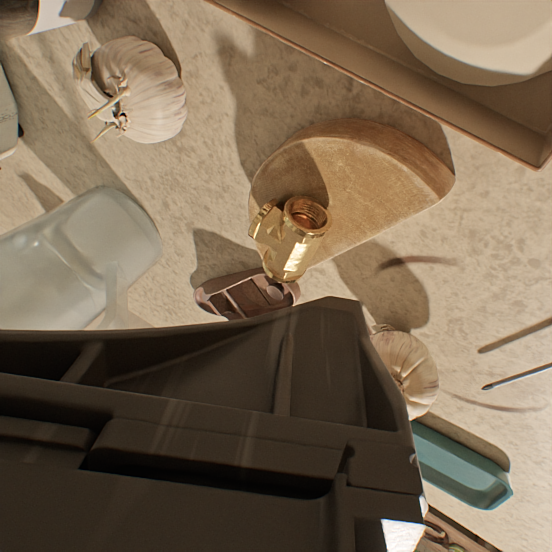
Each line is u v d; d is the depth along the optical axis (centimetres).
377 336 27.7
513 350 26.4
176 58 25.0
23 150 40.8
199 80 25.2
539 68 15.5
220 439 6.2
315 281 31.6
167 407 6.5
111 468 5.9
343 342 11.9
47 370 8.1
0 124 35.1
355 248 27.5
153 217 37.0
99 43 27.3
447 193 19.8
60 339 7.9
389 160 19.5
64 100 32.8
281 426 6.6
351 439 5.3
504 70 15.9
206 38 23.2
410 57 18.6
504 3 14.2
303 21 19.2
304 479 6.0
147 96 23.4
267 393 9.5
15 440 6.0
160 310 48.4
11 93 34.5
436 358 30.4
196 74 25.1
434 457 38.0
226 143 27.3
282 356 9.8
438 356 30.2
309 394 9.7
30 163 41.8
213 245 35.2
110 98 23.7
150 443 5.9
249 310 38.0
